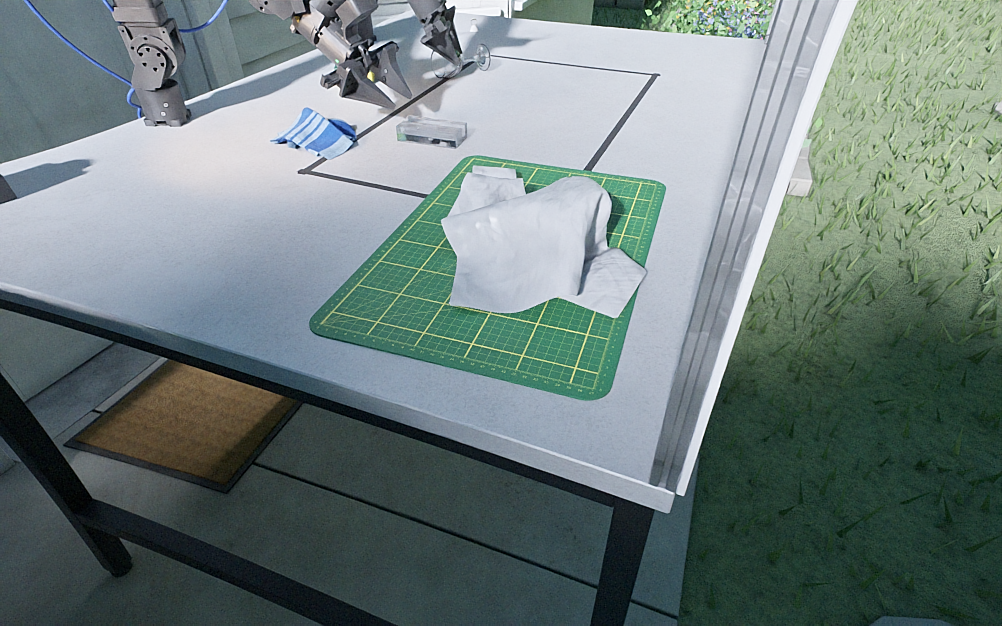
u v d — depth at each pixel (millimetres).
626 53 1358
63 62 1429
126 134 963
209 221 752
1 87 1345
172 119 987
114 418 1480
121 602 1148
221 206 783
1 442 1435
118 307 614
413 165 890
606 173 864
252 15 1734
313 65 1272
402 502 1301
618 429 488
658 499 451
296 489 1329
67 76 1440
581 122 1029
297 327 589
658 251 703
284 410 1497
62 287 640
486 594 1146
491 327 586
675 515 1281
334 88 1159
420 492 1321
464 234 675
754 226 304
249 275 660
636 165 892
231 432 1443
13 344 1467
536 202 643
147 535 1011
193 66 1629
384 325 588
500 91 1156
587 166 889
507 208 655
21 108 1378
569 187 656
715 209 784
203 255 691
